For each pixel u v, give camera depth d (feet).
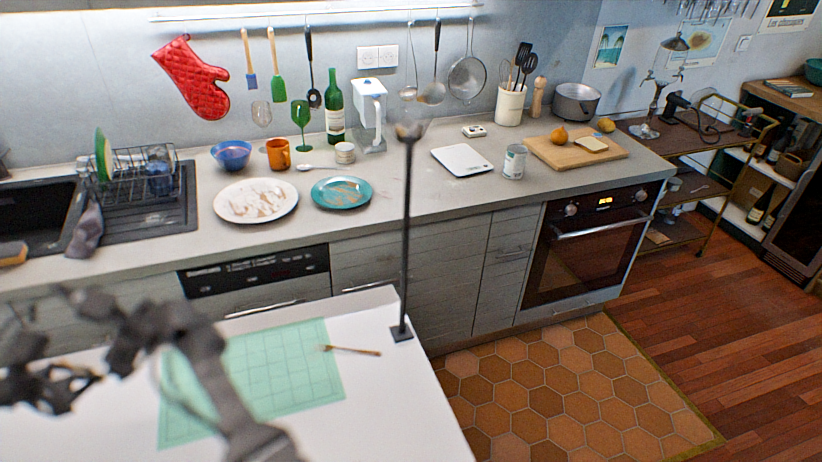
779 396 7.121
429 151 6.446
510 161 5.841
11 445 3.705
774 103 8.810
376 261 5.566
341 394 4.156
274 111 6.337
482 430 6.510
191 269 4.759
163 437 3.792
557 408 6.819
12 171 5.658
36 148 5.622
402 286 4.296
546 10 6.840
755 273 9.300
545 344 7.720
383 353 4.529
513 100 6.895
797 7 8.475
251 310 5.180
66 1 4.107
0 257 4.313
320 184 5.589
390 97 6.792
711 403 6.982
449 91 7.061
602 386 7.137
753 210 9.774
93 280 4.390
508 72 7.217
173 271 4.702
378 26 6.160
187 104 5.913
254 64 5.911
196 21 5.430
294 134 6.620
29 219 5.602
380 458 3.738
